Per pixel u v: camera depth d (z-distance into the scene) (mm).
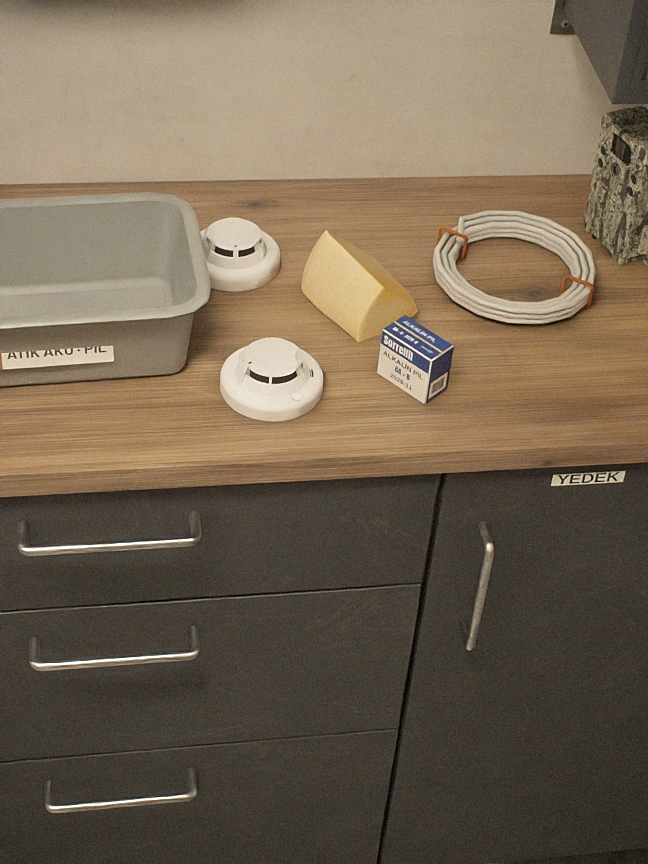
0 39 1576
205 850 1853
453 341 1555
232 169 1731
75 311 1533
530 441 1452
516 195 1767
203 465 1390
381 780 1813
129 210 1527
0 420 1408
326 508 1474
